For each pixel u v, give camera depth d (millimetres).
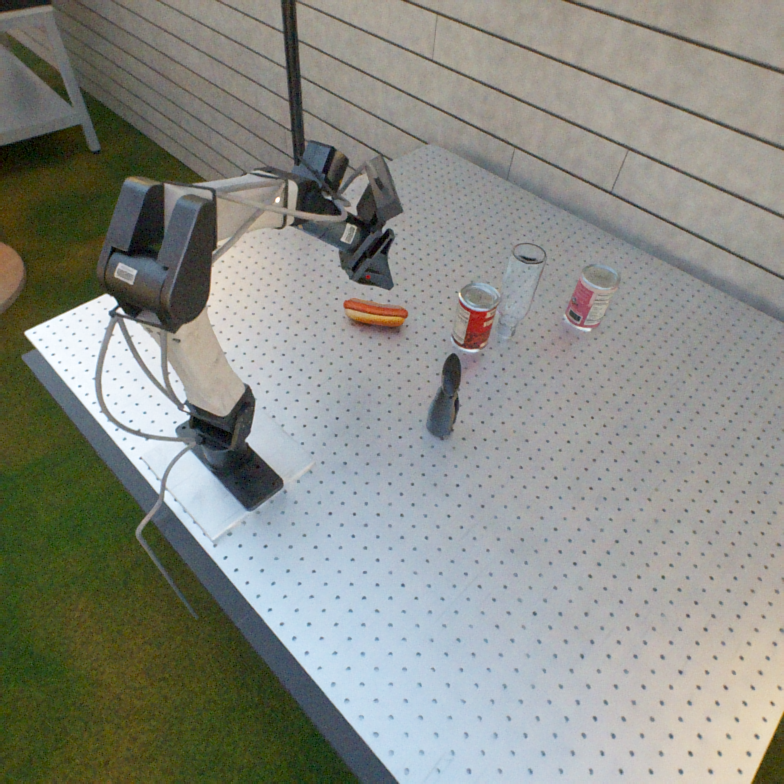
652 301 1186
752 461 936
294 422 937
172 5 2305
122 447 888
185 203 523
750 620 766
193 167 2984
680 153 1194
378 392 988
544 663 717
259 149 2409
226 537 802
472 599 764
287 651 713
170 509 828
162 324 568
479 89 1466
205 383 684
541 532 833
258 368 1008
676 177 1226
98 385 628
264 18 1934
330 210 800
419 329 1094
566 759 652
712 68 1072
